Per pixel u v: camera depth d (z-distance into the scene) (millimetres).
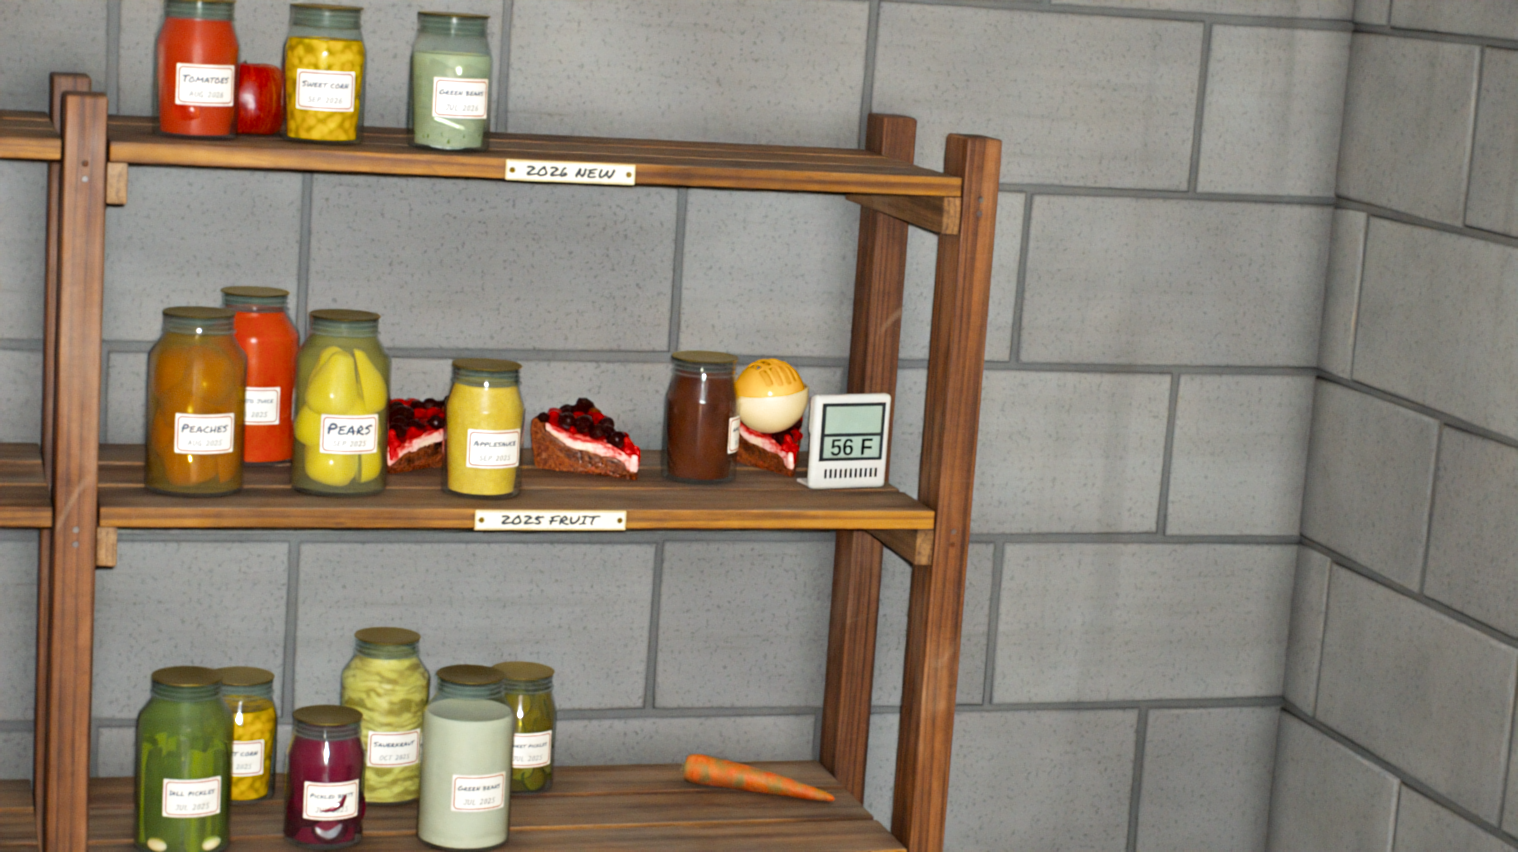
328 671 2988
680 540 3084
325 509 2626
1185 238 3191
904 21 3042
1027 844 3279
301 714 2752
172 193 2846
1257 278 3227
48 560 2806
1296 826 3297
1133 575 3253
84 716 2594
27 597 2880
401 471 2814
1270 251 3226
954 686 2852
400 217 2920
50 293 2757
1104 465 3216
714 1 2976
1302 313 3253
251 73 2656
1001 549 3201
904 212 2861
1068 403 3187
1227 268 3213
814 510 2773
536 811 2910
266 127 2670
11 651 2885
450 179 2928
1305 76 3197
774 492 2847
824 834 2900
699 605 3100
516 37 2920
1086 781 3286
